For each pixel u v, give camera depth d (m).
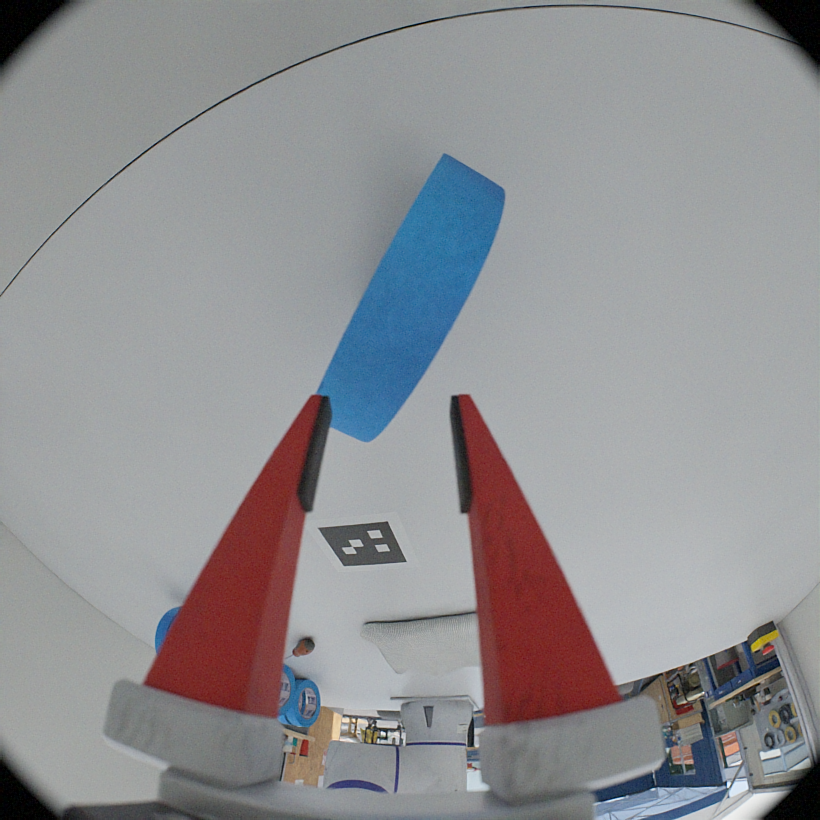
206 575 0.055
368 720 5.393
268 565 0.057
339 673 0.657
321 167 0.166
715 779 2.265
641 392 0.235
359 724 6.256
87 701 0.524
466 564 0.364
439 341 0.096
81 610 0.631
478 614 0.061
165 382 0.249
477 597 0.063
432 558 0.359
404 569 0.374
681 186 0.152
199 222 0.181
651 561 0.365
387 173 0.167
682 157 0.142
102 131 0.100
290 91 0.140
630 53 0.113
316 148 0.159
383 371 0.100
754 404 0.232
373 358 0.098
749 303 0.185
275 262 0.197
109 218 0.174
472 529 0.072
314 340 0.226
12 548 0.498
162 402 0.261
